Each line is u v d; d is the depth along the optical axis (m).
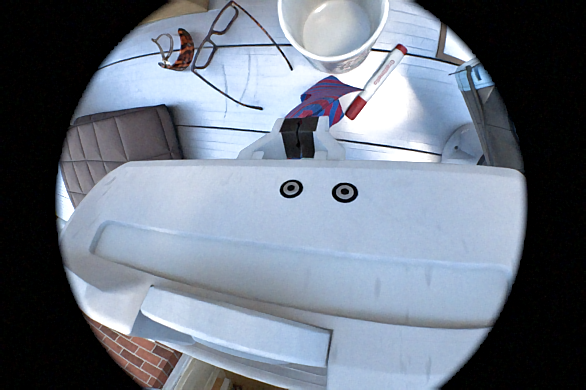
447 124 0.323
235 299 0.051
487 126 0.176
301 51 0.212
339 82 0.310
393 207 0.059
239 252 0.062
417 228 0.054
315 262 0.056
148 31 0.353
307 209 0.064
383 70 0.297
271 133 0.109
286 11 0.210
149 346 1.347
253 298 0.053
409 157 0.364
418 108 0.325
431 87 0.305
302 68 0.339
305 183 0.071
